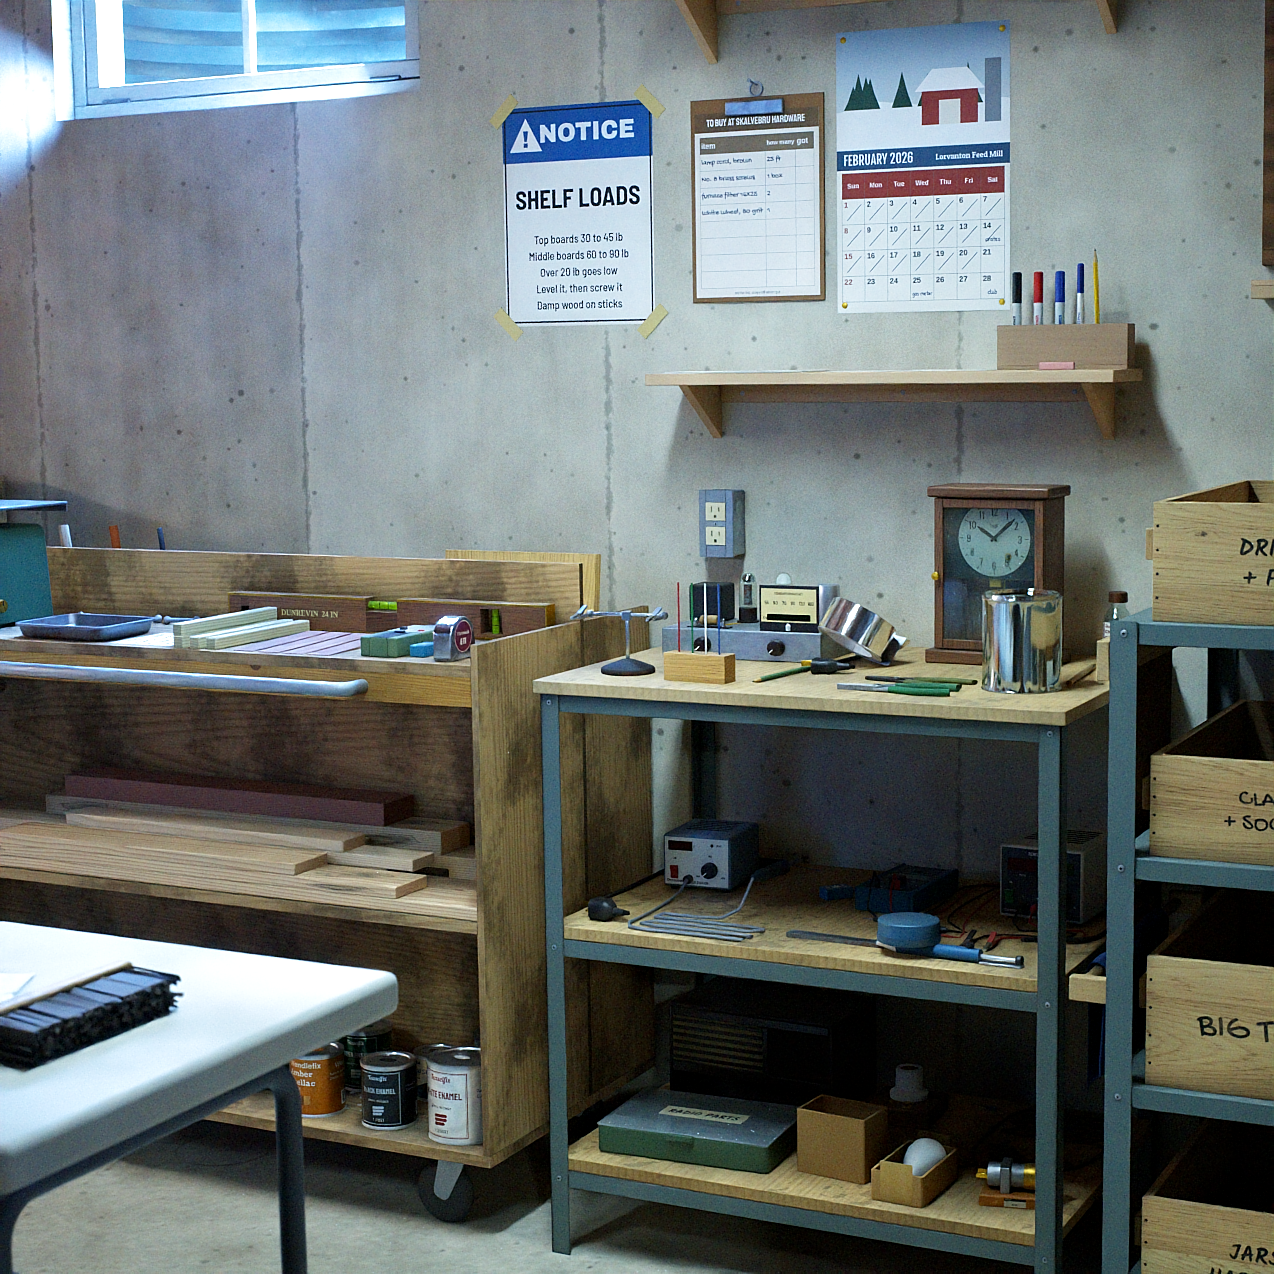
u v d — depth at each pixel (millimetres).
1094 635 3475
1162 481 3400
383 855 3566
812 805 3722
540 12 3778
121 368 4260
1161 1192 3012
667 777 3837
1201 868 2871
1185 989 2914
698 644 3490
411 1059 3557
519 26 3798
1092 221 3402
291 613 3781
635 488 3801
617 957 3303
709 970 3237
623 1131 3386
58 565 4052
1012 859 3318
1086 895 3281
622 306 3771
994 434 3510
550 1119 3385
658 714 3226
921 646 3604
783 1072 3769
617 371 3791
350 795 3755
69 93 4290
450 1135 3460
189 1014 2066
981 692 3117
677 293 3725
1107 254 3398
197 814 3859
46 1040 1929
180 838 3714
